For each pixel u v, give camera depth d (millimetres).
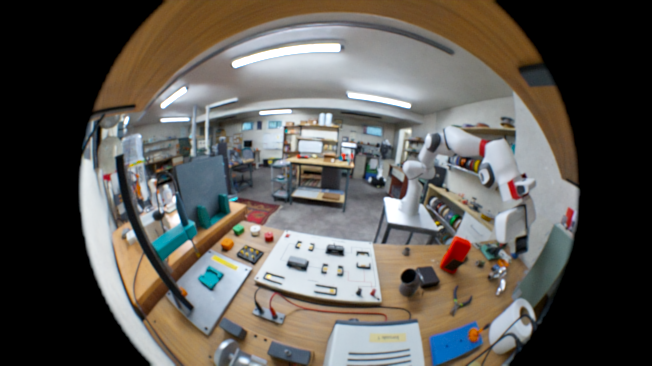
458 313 197
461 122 1514
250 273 354
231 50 788
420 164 876
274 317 231
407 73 1227
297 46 905
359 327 142
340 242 538
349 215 2640
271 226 2060
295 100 3076
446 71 844
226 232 521
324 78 1833
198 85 1299
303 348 170
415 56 837
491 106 806
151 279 123
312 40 872
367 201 3347
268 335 190
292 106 3132
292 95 2774
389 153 5397
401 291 323
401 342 107
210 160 474
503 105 595
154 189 317
